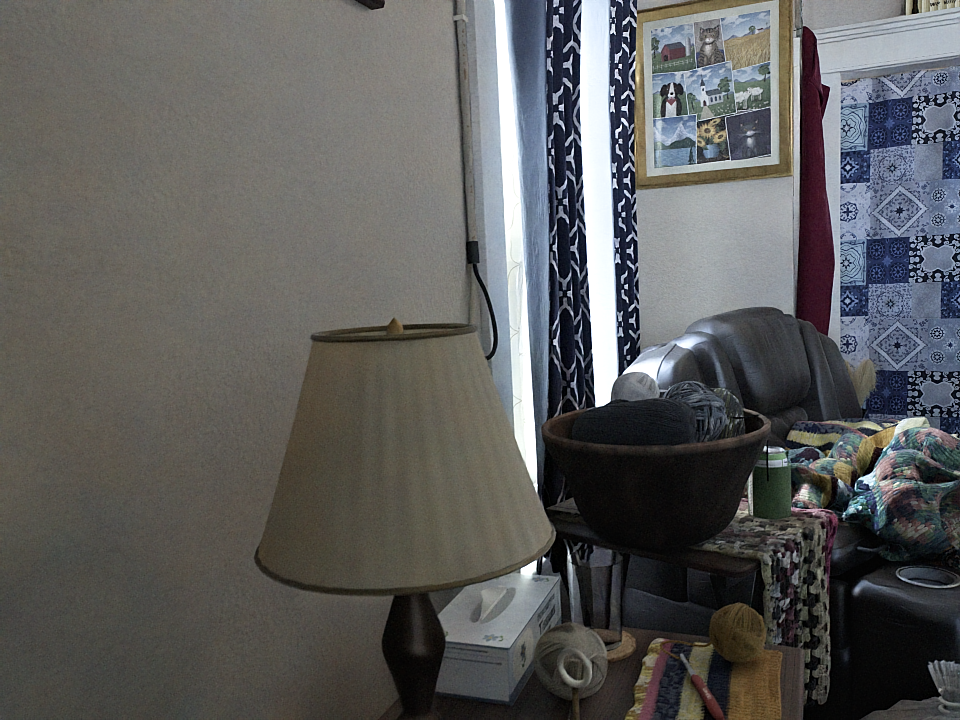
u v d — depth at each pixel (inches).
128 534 32.22
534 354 68.89
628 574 77.72
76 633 30.01
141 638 32.83
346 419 27.71
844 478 69.98
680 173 111.47
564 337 70.63
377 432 27.38
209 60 36.68
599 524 56.79
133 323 32.50
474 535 27.31
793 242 112.78
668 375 76.69
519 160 68.28
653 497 53.21
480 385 29.36
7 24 27.67
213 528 36.69
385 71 51.55
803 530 57.77
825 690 61.86
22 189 28.08
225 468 37.44
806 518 60.65
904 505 62.40
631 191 93.60
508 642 38.01
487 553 27.35
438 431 27.68
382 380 27.68
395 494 26.95
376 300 50.29
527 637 40.09
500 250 67.79
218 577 36.99
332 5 45.99
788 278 108.62
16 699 27.82
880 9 142.83
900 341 155.25
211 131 36.75
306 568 27.19
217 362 36.98
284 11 41.85
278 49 41.35
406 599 31.36
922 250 152.47
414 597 31.39
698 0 107.76
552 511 66.85
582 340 72.02
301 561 27.44
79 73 30.28
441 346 28.45
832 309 150.33
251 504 39.14
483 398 29.26
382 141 51.12
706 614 71.29
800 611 57.69
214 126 36.93
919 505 62.32
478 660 38.09
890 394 157.60
